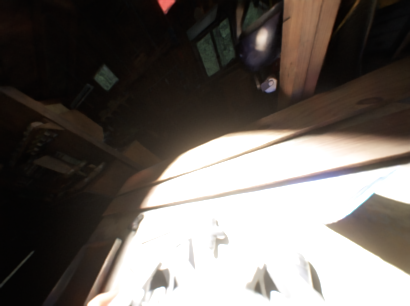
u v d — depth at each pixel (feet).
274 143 0.941
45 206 5.676
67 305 0.827
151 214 1.096
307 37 0.861
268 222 0.577
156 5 6.497
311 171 0.597
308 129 0.832
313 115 0.872
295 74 1.056
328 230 0.453
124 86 8.340
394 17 3.683
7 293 6.167
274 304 0.395
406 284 0.306
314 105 0.947
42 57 6.694
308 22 0.801
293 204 0.577
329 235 0.443
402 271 0.321
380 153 0.501
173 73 9.171
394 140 0.507
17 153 3.700
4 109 2.880
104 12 6.649
